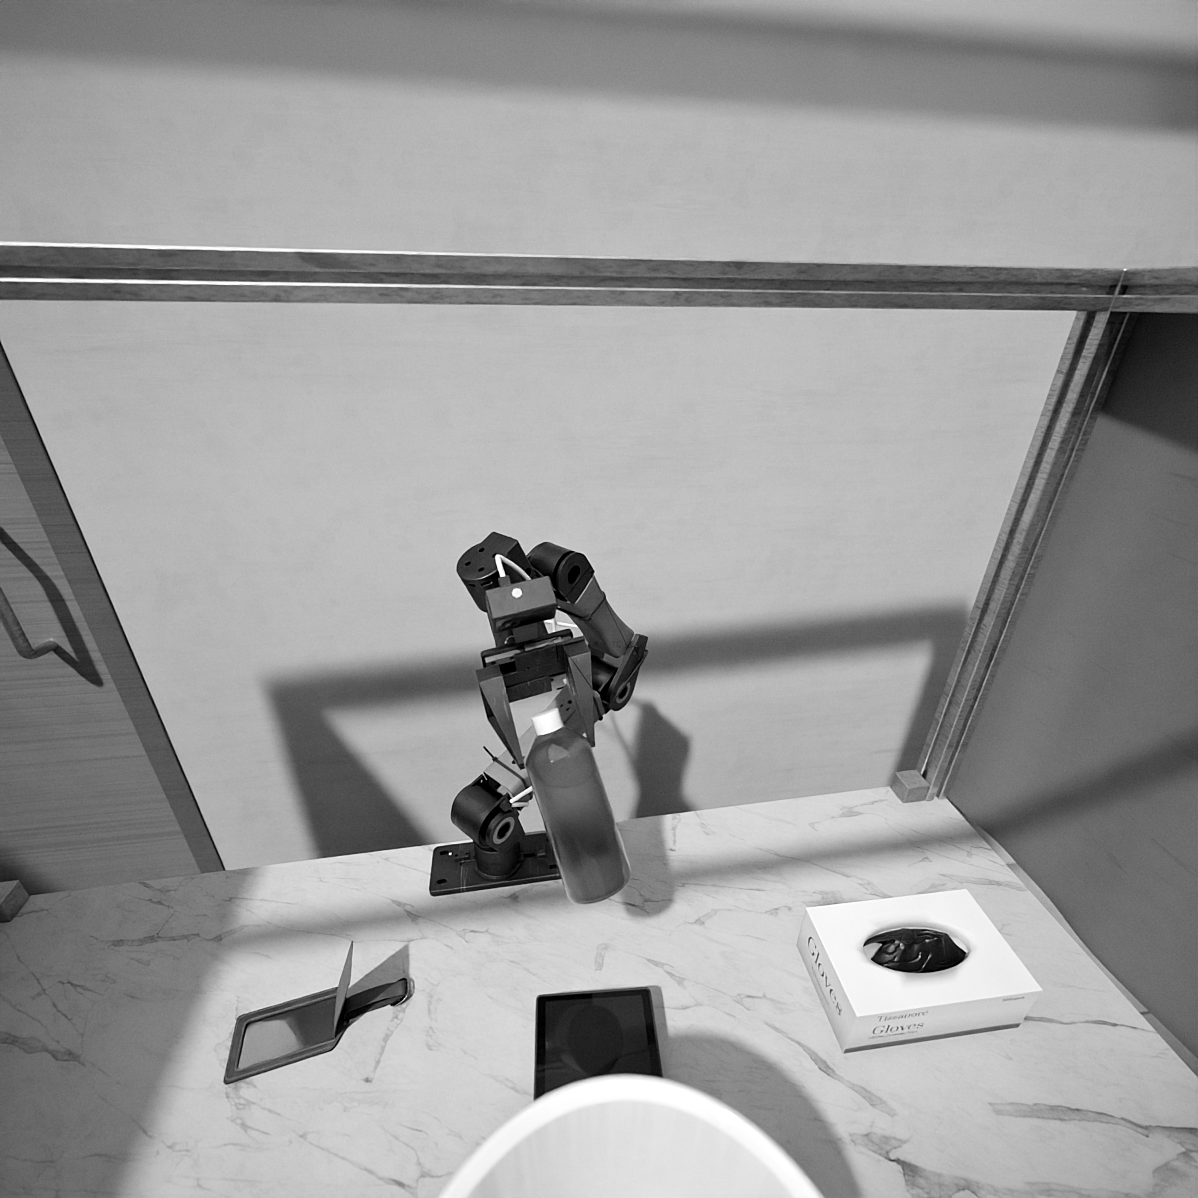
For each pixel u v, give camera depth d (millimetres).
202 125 714
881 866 837
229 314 807
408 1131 566
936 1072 615
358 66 90
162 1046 628
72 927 743
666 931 748
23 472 859
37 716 1054
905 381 984
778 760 1361
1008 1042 640
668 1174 410
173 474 892
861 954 650
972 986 621
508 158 770
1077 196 888
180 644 1022
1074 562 722
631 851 855
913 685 1310
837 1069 616
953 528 1133
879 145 822
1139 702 661
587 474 982
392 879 810
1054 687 765
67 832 1181
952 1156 554
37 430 840
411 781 1237
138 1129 565
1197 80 91
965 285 586
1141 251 939
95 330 794
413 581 1028
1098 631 704
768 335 919
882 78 92
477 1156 353
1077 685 735
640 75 92
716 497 1034
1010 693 825
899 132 818
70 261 454
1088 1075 614
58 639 993
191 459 886
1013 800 842
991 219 887
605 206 810
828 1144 561
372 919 758
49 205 728
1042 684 779
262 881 804
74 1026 644
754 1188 368
